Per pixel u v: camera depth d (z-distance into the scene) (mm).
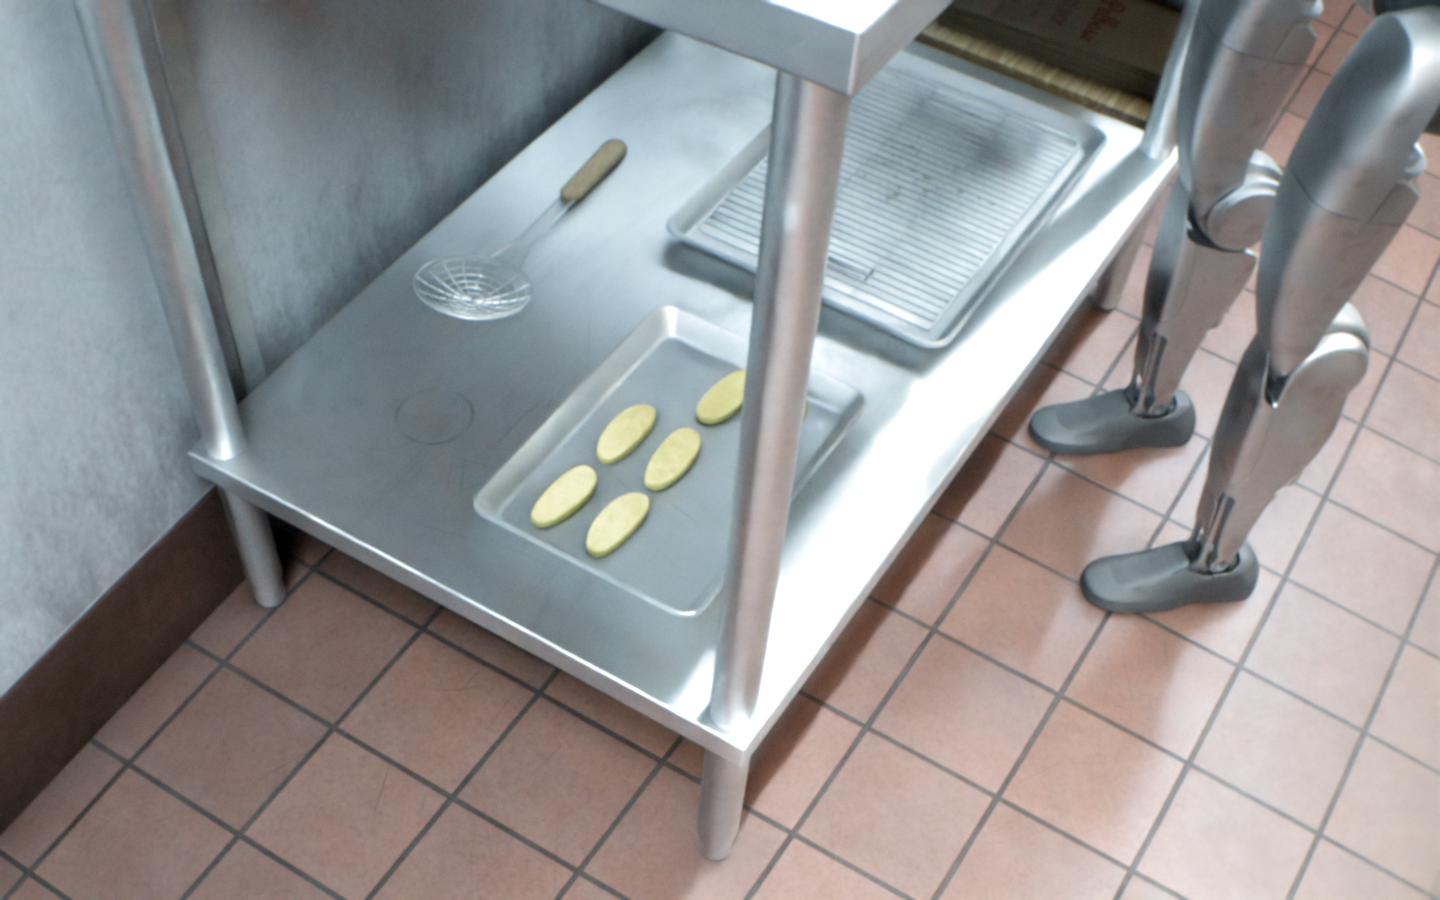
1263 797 1505
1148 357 1614
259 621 1603
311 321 1490
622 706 1551
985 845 1476
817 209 788
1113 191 1601
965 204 1581
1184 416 1698
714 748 1269
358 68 1335
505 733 1535
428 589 1340
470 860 1466
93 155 1121
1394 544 1670
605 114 1653
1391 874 1463
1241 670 1580
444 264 1501
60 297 1176
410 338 1473
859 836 1481
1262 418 1353
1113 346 1815
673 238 1547
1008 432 1740
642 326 1448
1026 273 1529
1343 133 1081
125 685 1535
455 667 1574
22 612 1341
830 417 1422
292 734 1534
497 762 1519
